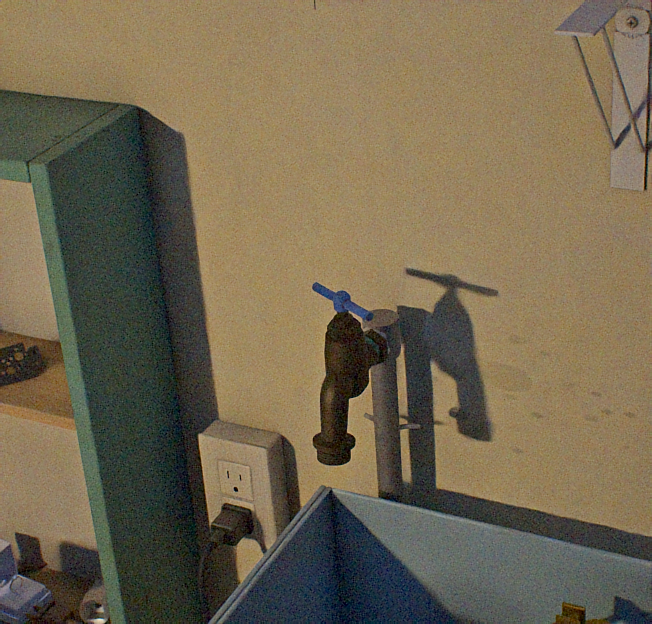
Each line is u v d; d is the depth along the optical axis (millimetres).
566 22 871
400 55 1060
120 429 1243
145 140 1205
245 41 1115
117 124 1166
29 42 1213
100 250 1173
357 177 1126
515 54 1018
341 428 1082
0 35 1224
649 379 1090
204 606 1282
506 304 1118
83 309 1165
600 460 1145
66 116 1180
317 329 1214
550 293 1095
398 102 1079
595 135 1019
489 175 1072
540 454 1169
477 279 1119
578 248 1066
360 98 1092
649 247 1040
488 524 1145
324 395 1075
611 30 978
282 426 1284
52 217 1113
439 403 1192
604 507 1164
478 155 1069
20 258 1322
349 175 1129
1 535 1525
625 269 1057
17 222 1302
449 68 1046
